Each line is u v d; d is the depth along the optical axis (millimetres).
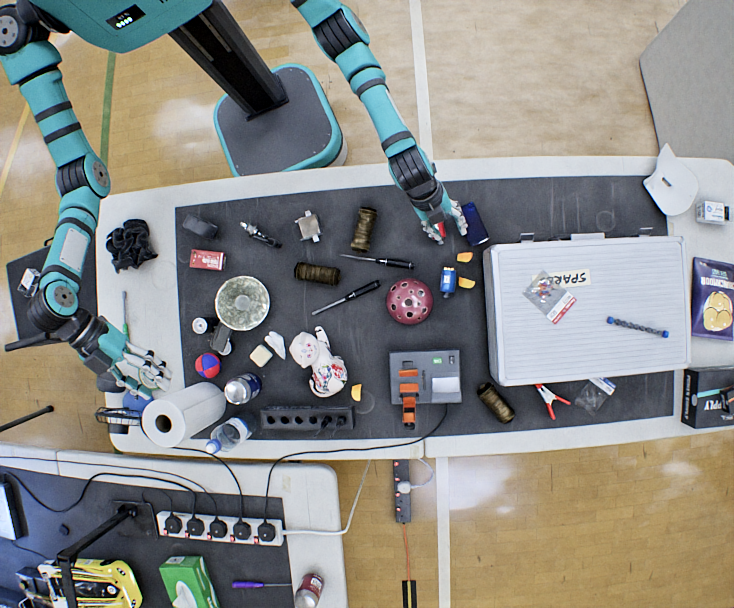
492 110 1843
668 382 1089
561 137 1822
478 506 1872
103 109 1984
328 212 1152
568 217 1105
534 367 972
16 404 2053
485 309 1125
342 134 1730
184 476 1199
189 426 973
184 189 1186
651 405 1094
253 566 1184
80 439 2019
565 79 1815
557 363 968
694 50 1358
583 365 963
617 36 1790
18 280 1500
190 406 1003
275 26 1911
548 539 1849
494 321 1012
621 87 1795
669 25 1465
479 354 1128
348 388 1154
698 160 1076
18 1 581
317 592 1091
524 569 1859
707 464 1786
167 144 1958
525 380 972
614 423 1106
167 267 1193
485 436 1133
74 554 907
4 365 2055
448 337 1133
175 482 1197
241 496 1167
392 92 1875
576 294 962
